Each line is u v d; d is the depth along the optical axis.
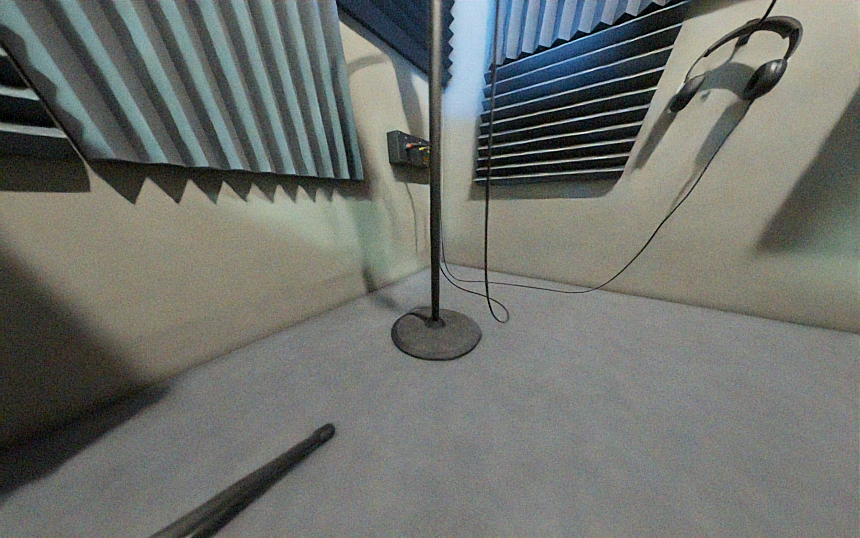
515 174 0.838
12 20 0.236
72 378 0.354
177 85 0.338
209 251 0.445
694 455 0.304
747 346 0.524
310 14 0.442
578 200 0.779
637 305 0.733
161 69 0.313
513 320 0.652
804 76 0.464
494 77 0.302
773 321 0.628
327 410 0.377
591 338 0.562
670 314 0.673
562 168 0.751
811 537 0.230
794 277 0.583
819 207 0.519
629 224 0.728
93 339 0.360
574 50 0.614
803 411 0.364
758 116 0.514
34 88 0.271
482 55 0.759
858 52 0.425
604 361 0.482
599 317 0.662
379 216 0.789
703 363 0.472
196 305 0.452
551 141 0.724
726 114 0.537
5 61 0.237
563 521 0.243
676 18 0.507
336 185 0.624
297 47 0.439
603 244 0.793
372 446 0.321
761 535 0.231
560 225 0.845
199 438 0.335
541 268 0.959
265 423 0.356
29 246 0.296
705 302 0.703
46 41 0.251
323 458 0.306
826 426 0.340
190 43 0.327
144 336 0.405
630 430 0.338
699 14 0.501
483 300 0.785
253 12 0.389
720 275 0.659
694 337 0.561
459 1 0.732
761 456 0.302
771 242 0.580
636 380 0.431
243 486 0.233
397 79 0.688
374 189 0.737
